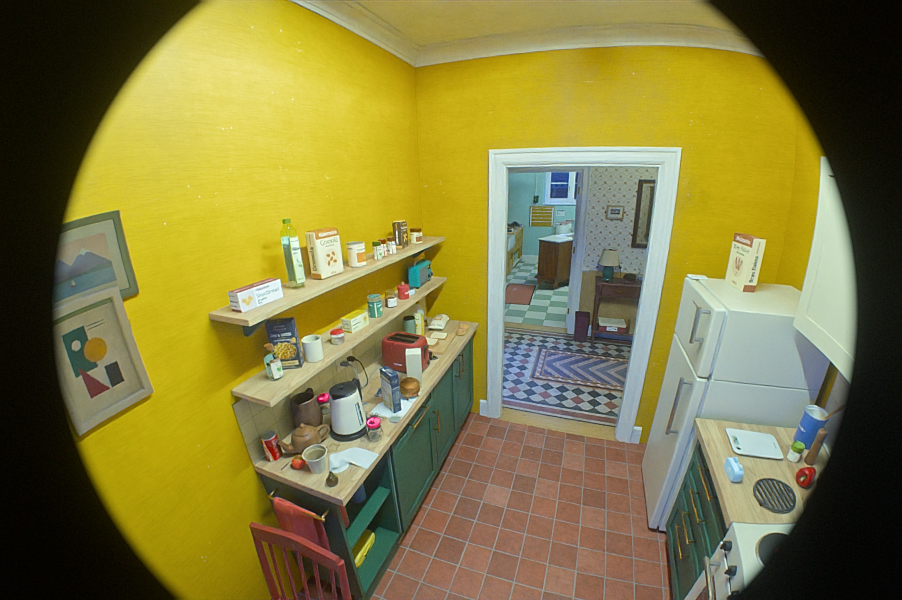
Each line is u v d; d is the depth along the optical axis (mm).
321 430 1563
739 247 1628
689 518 1490
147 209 901
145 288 925
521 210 8410
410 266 2359
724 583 912
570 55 1937
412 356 1806
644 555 1779
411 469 1881
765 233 1890
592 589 1633
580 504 2155
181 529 1047
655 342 2354
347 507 1604
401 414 1665
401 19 1713
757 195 1841
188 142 986
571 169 3928
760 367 1407
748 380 1444
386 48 1902
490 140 2275
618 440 2689
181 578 1016
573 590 1640
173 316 1016
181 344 1048
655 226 2102
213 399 1173
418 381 1788
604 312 4382
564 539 1927
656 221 2090
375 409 1706
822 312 1070
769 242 1897
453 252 2643
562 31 1852
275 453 1362
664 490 1781
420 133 2416
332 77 1551
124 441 877
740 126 1751
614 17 1645
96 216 754
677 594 1366
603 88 1944
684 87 1790
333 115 1601
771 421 1460
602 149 2042
